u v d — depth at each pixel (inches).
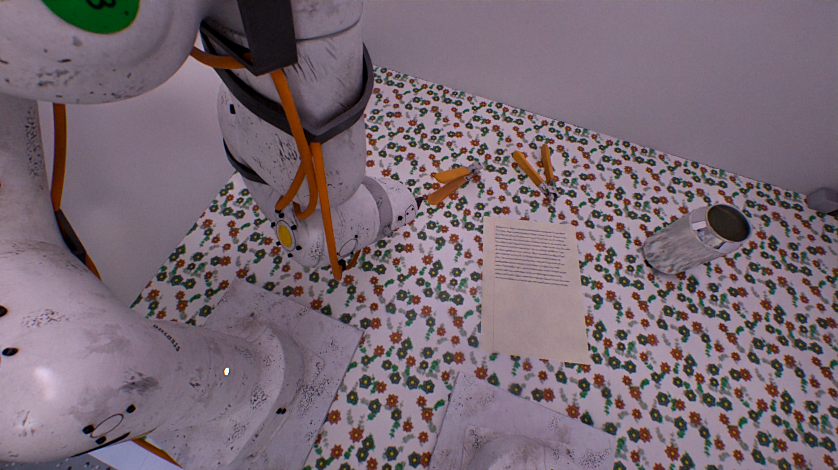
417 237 19.35
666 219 20.38
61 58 3.16
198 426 12.15
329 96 6.66
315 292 17.78
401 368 16.29
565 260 18.98
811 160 19.42
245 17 4.46
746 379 16.55
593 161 22.13
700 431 15.51
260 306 17.02
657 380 16.41
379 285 18.05
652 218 20.38
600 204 20.70
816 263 19.41
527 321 17.43
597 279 18.57
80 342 6.21
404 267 18.53
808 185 20.81
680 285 18.57
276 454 14.33
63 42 3.07
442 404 15.67
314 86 6.31
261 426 12.52
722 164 21.77
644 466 14.85
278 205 9.17
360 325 17.11
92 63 3.35
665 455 15.06
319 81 6.28
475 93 24.24
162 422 8.29
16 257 6.87
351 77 6.83
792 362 16.97
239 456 12.11
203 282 17.83
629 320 17.64
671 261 17.47
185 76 15.59
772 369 16.79
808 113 17.40
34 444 5.63
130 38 3.44
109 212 14.49
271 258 18.52
